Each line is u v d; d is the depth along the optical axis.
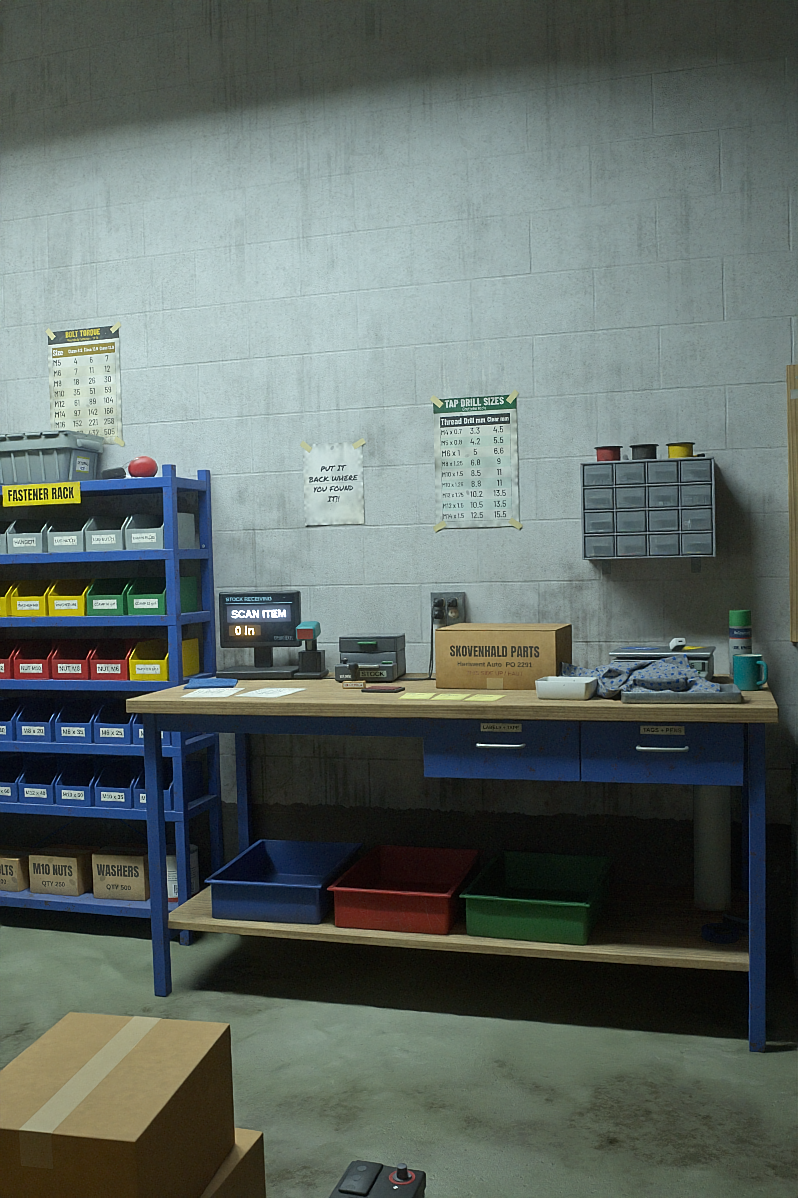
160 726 3.182
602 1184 2.186
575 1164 2.263
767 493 3.342
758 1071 2.644
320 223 3.699
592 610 3.510
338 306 3.696
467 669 3.183
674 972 3.297
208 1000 3.182
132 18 3.857
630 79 3.390
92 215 3.939
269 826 3.864
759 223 3.307
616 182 3.420
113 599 3.659
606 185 3.429
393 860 3.558
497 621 3.598
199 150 3.809
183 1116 1.506
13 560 3.755
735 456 3.363
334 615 3.756
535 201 3.493
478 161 3.538
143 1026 1.694
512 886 3.457
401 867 3.551
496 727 2.880
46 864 3.852
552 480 3.524
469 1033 2.917
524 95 3.485
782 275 3.297
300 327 3.738
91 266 3.950
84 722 3.933
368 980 3.308
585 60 3.426
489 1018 3.009
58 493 3.688
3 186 4.038
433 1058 2.775
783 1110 2.451
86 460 3.841
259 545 3.820
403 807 3.721
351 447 3.706
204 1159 1.579
